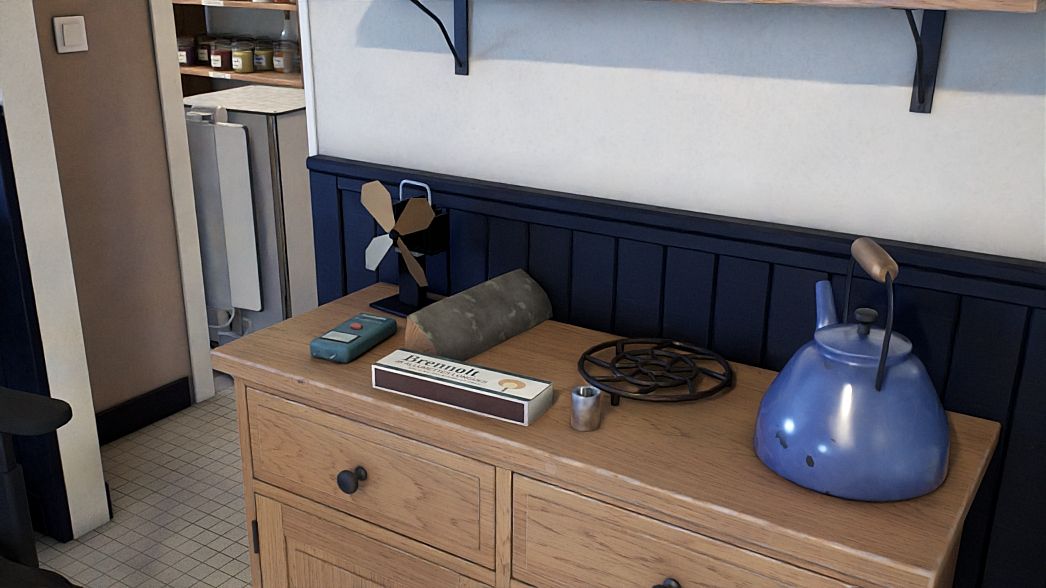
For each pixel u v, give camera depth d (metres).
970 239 1.135
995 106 1.084
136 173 2.812
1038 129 1.068
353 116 1.580
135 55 2.740
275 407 1.315
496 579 1.182
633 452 1.063
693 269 1.306
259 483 1.379
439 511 1.199
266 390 1.315
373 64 1.528
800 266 1.221
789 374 1.025
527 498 1.117
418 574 1.254
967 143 1.109
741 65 1.220
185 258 2.994
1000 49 1.066
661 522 1.030
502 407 1.126
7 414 1.533
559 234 1.404
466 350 1.291
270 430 1.331
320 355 1.290
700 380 1.239
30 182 2.168
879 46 1.130
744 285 1.274
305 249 3.240
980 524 1.198
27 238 2.186
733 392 1.207
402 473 1.216
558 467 1.056
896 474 0.961
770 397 1.039
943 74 1.103
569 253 1.405
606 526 1.066
